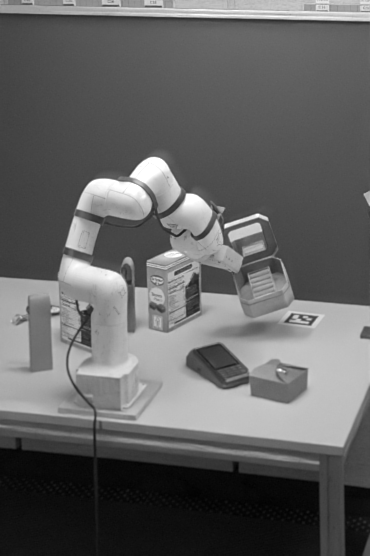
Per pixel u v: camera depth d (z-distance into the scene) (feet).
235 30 12.124
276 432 9.835
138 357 11.199
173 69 12.347
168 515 13.611
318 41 11.936
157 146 12.519
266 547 13.023
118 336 10.228
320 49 11.943
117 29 12.428
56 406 10.336
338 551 9.792
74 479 14.331
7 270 13.159
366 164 12.010
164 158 12.521
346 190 12.100
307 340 11.480
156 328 11.744
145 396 10.362
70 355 11.276
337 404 10.268
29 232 13.026
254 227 11.611
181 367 10.983
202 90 12.306
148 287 11.725
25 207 12.992
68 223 12.899
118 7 12.370
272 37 12.043
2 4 12.701
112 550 13.025
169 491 14.069
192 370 10.921
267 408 10.219
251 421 10.013
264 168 12.274
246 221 11.573
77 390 10.103
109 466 14.200
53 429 10.290
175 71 12.345
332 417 10.057
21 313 12.236
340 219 12.162
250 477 13.807
